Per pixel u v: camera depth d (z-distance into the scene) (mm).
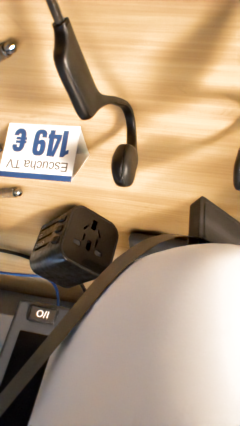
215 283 77
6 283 572
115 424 64
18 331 387
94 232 356
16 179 348
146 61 223
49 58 236
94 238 354
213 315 72
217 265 80
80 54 199
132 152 233
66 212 357
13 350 377
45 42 228
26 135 285
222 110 240
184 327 71
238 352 66
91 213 361
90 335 84
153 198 327
